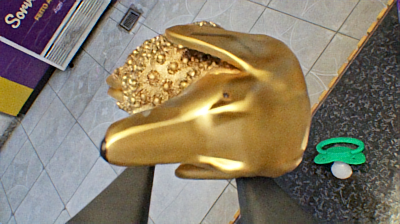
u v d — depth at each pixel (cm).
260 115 10.4
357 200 44.7
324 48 157.3
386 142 45.2
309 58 159.8
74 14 255.9
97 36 274.8
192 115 10.6
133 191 14.2
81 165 228.6
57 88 282.0
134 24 250.9
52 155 252.1
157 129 10.4
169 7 234.3
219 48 12.3
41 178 250.0
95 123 236.0
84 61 273.0
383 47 49.8
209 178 14.3
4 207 264.6
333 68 151.3
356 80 50.3
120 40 254.1
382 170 44.3
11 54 259.5
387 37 49.9
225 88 11.0
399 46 48.5
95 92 249.2
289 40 169.6
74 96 263.2
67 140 247.9
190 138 10.8
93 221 12.6
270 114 10.6
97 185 212.6
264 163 11.1
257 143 10.7
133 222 12.7
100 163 218.3
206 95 11.0
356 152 44.4
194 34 13.5
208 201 163.8
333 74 150.3
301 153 12.0
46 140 263.9
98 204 13.4
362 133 47.3
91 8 262.1
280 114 10.8
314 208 47.4
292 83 11.1
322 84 151.6
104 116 233.0
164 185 182.4
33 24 239.6
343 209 45.3
